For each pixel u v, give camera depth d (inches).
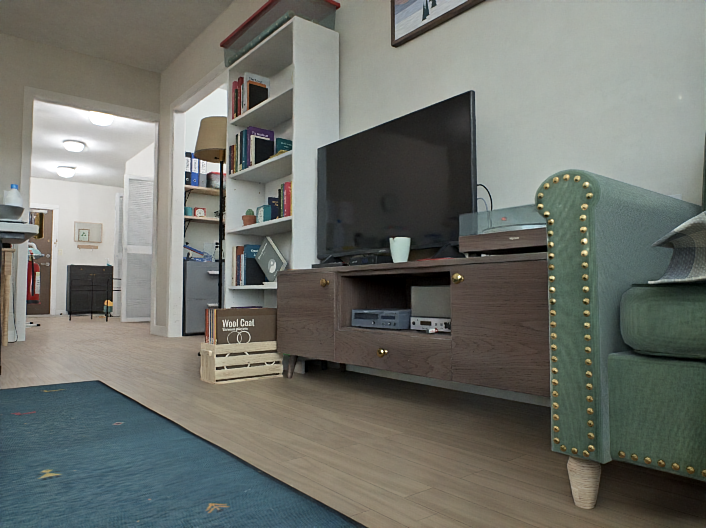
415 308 71.89
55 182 389.29
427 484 41.56
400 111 95.01
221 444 52.78
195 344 157.57
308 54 104.13
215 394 79.13
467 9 83.26
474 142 72.20
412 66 92.97
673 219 43.76
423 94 90.59
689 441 31.32
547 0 72.30
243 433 56.97
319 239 99.88
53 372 101.07
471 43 82.64
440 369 63.80
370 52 102.33
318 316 84.47
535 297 54.02
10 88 170.30
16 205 112.26
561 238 36.92
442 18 86.03
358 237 90.64
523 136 74.66
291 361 93.87
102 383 86.14
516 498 38.57
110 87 190.43
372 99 101.35
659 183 60.17
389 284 87.87
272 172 118.85
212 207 213.66
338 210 95.46
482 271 59.41
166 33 171.26
